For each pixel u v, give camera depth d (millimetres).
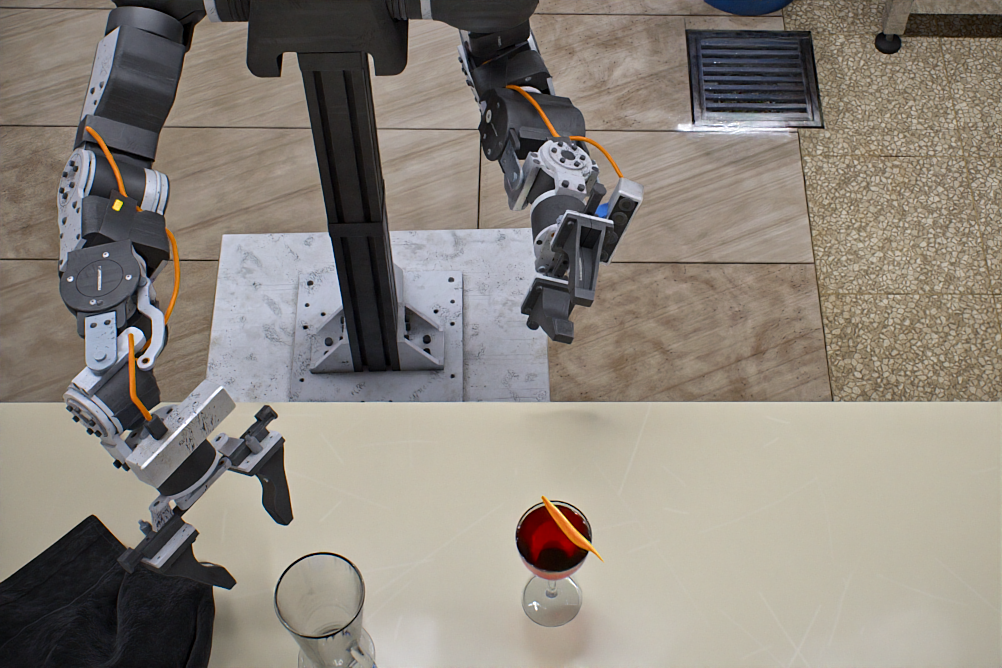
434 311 2028
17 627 1385
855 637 1428
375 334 1894
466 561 1460
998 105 2919
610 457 1532
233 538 1466
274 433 1293
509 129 1505
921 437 1557
